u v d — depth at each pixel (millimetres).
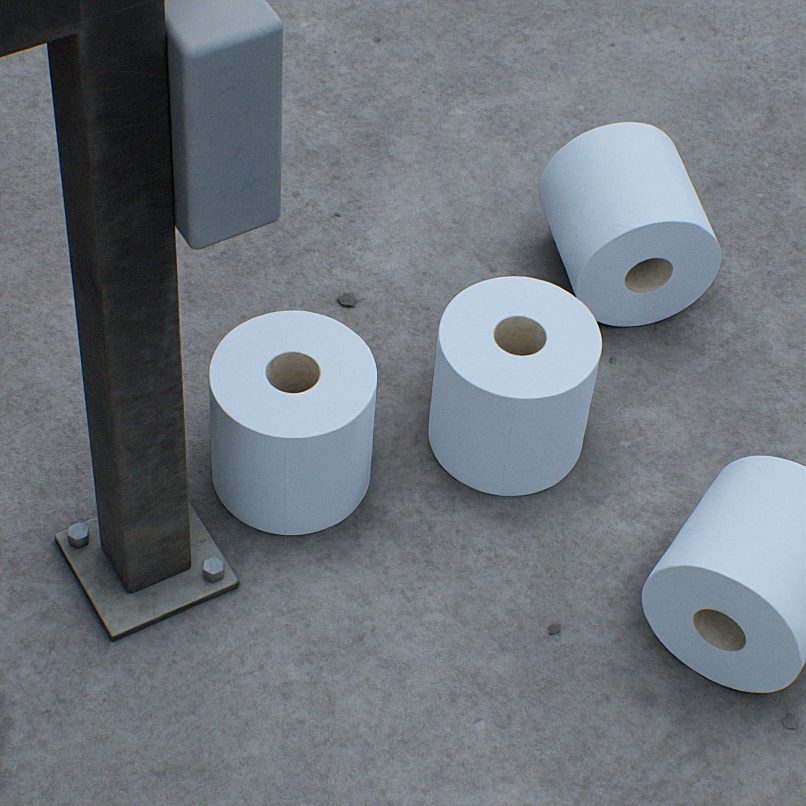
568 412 1395
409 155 1684
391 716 1325
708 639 1331
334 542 1416
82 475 1441
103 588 1369
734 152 1711
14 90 1709
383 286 1582
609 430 1499
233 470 1383
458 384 1384
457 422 1412
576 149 1545
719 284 1606
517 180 1672
